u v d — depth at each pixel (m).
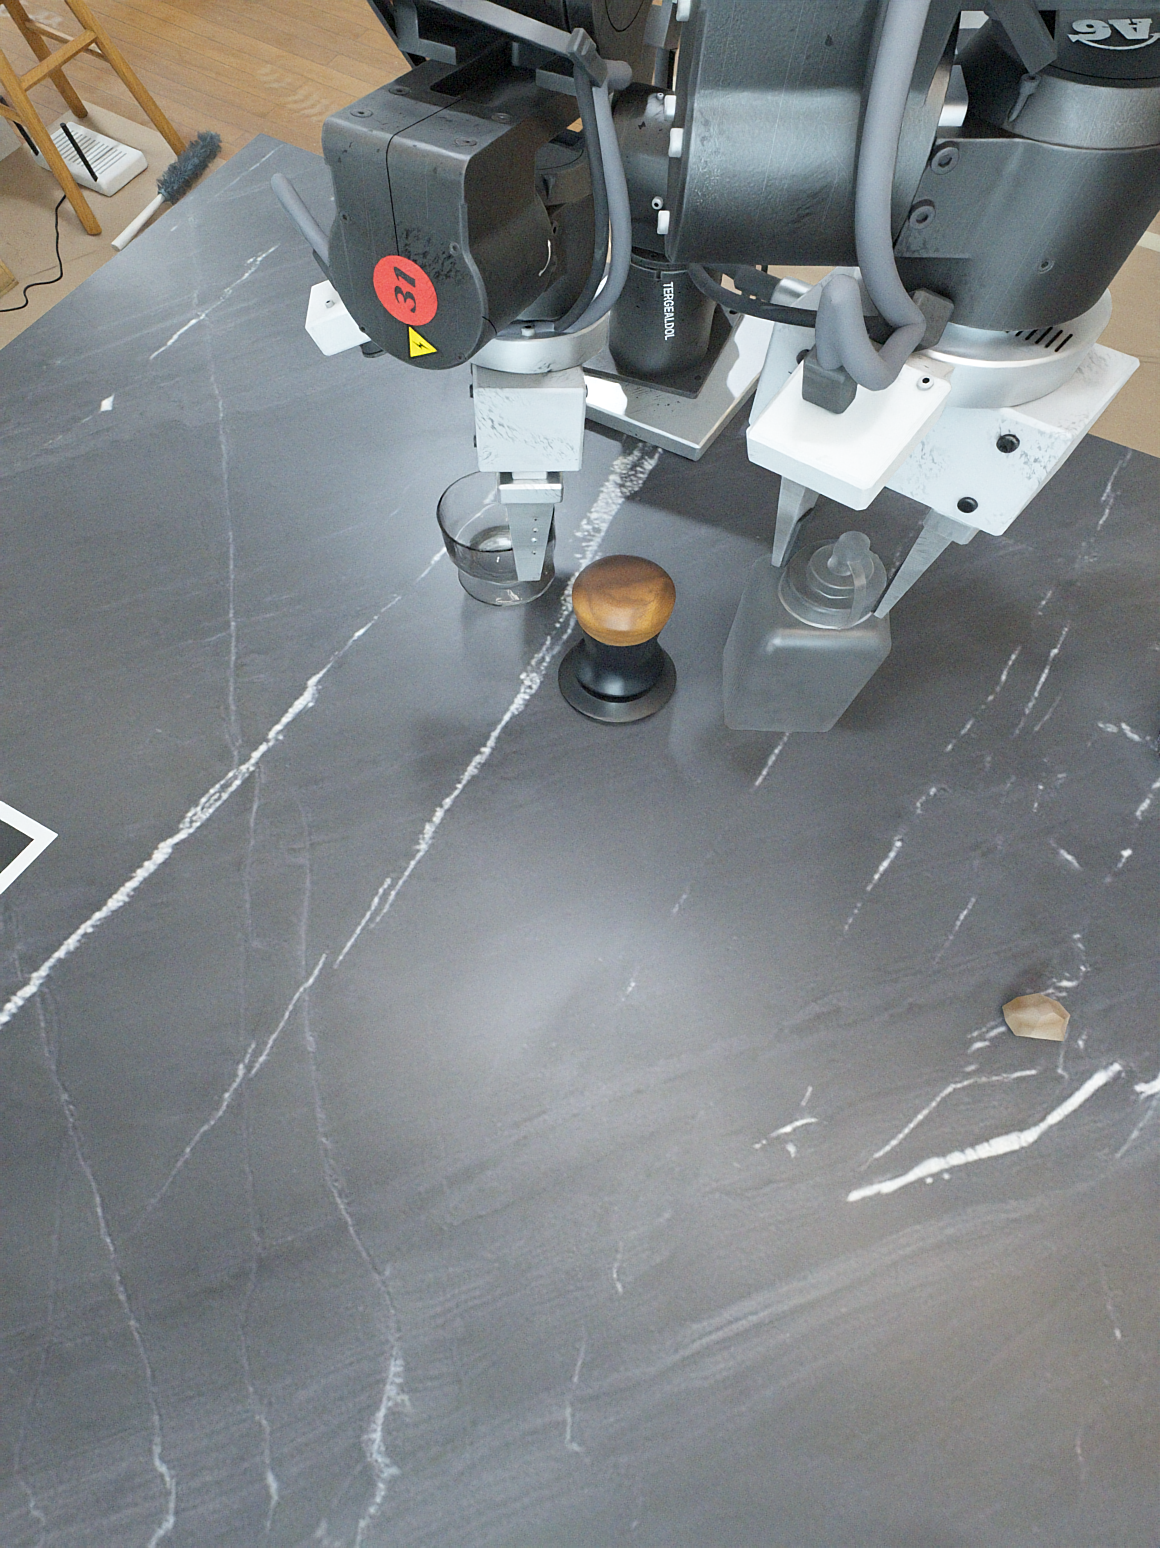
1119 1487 0.356
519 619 0.507
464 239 0.259
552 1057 0.419
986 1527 0.352
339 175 0.257
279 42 2.022
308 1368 0.376
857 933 0.437
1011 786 0.464
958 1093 0.409
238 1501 0.360
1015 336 0.228
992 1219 0.390
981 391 0.231
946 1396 0.367
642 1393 0.369
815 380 0.201
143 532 0.536
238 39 2.028
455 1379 0.373
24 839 0.465
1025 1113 0.405
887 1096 0.409
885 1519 0.353
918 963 0.431
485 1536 0.354
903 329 0.205
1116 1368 0.370
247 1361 0.377
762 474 0.541
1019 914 0.439
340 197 0.263
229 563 0.527
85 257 1.788
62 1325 0.384
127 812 0.470
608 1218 0.393
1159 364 1.624
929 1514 0.354
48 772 0.479
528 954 0.437
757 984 0.429
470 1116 0.410
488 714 0.486
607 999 0.429
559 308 0.336
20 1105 0.417
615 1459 0.362
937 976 0.429
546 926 0.442
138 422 0.568
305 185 0.646
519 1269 0.387
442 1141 0.407
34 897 0.454
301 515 0.538
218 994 0.434
